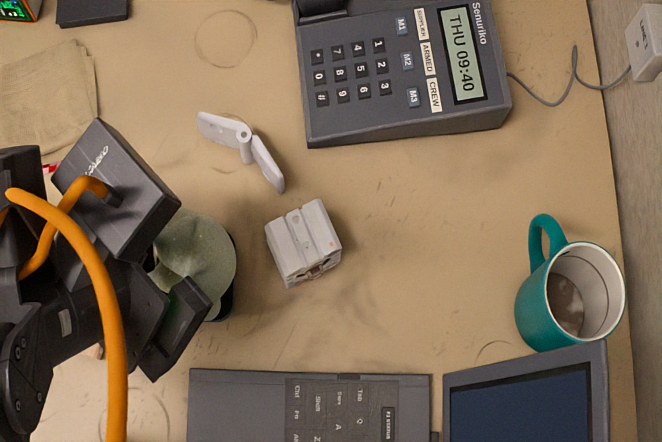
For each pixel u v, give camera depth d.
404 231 0.682
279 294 0.664
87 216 0.402
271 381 0.630
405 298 0.665
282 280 0.667
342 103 0.683
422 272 0.672
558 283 0.665
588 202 0.694
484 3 0.688
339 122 0.679
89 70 0.713
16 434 0.333
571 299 0.661
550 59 0.735
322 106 0.684
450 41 0.682
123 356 0.239
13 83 0.702
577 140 0.711
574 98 0.724
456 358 0.652
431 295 0.667
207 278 0.548
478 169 0.700
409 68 0.678
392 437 0.617
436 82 0.674
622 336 0.660
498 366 0.545
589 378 0.439
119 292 0.466
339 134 0.677
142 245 0.416
